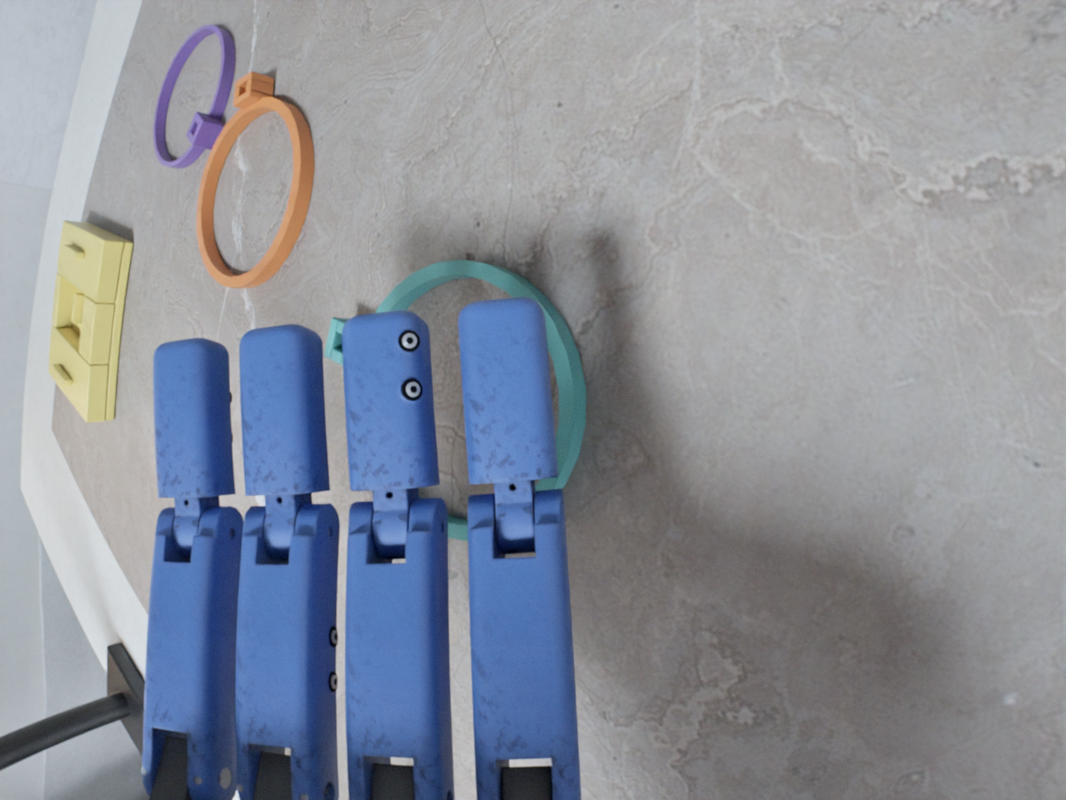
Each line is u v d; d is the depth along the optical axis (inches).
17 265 33.25
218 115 8.93
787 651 4.85
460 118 6.39
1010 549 3.84
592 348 5.72
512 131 6.05
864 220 4.39
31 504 17.46
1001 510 3.89
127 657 12.79
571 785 3.01
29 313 35.46
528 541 3.75
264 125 8.32
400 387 3.82
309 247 7.77
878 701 4.40
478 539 3.65
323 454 4.11
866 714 4.45
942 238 4.06
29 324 35.80
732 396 5.06
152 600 3.65
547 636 3.37
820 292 4.62
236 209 8.72
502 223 6.17
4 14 16.64
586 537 5.85
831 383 4.62
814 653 4.72
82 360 11.10
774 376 4.86
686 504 5.31
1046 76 3.50
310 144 7.64
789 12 4.50
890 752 4.31
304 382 3.95
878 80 4.18
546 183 5.88
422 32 6.64
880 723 4.38
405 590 3.56
